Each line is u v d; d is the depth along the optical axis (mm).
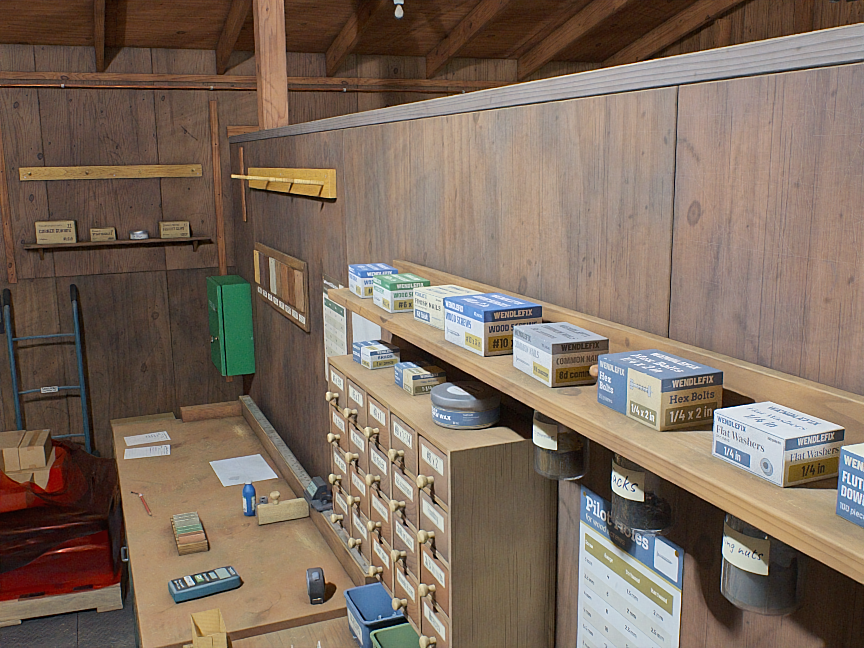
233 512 2373
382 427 1374
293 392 2740
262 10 2781
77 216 4783
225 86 4966
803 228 743
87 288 4869
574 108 1067
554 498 1190
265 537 2213
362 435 1486
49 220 4733
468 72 5525
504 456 1146
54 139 4671
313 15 4577
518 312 1077
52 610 3475
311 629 1738
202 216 5044
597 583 1110
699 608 921
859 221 688
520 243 1230
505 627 1196
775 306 782
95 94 4710
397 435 1306
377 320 1379
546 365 928
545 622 1221
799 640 788
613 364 830
